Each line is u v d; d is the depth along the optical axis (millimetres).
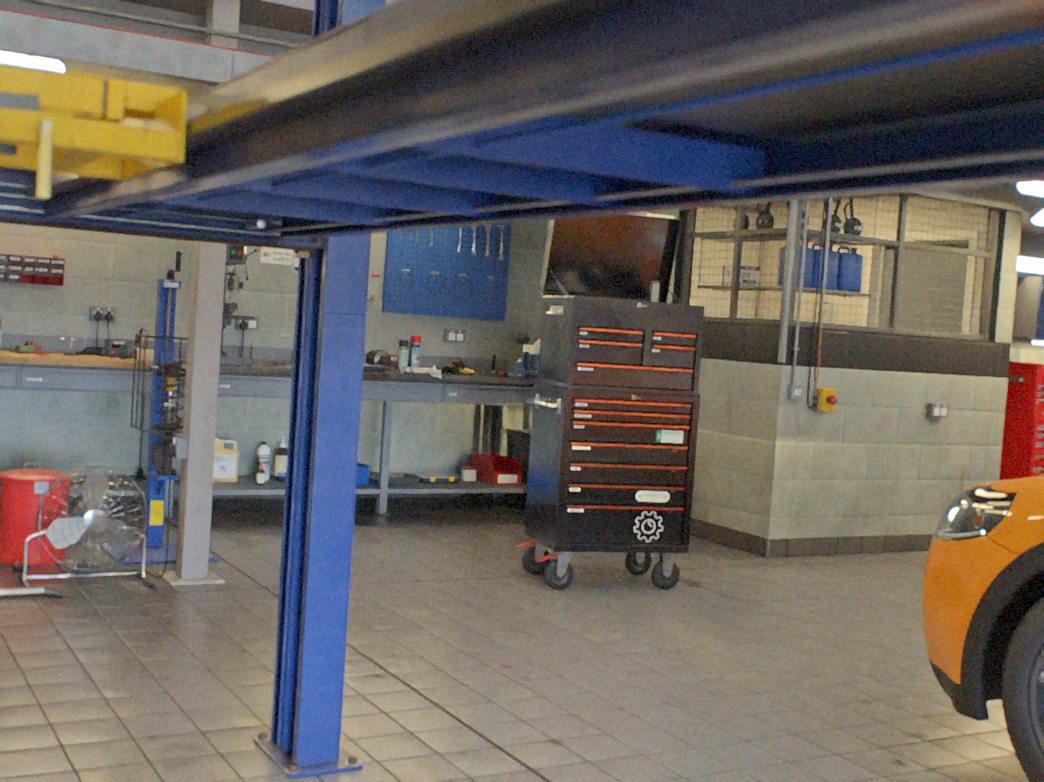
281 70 1499
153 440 6238
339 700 3441
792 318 7315
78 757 3392
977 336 8124
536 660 4698
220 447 7697
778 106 1326
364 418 8530
